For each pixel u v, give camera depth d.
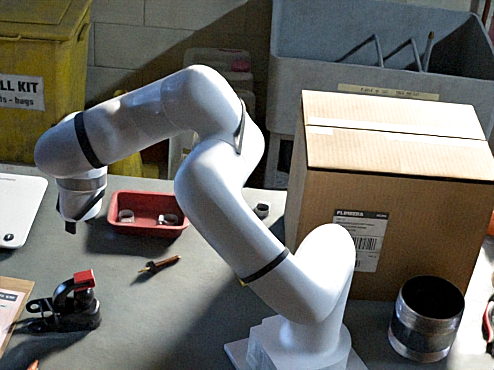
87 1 3.060
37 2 3.000
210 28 3.320
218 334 1.380
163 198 1.625
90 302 1.352
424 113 1.470
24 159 3.188
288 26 3.221
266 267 1.043
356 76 2.706
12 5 2.967
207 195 1.027
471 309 1.473
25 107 3.035
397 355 1.369
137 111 1.122
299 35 3.239
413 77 2.693
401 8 3.152
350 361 1.336
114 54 3.410
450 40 3.211
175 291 1.456
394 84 2.715
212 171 1.033
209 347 1.355
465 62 3.214
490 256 1.600
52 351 1.316
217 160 1.047
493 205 1.345
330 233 1.147
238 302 1.446
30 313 1.380
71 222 1.268
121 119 1.113
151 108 1.108
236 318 1.414
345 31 3.219
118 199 1.619
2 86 2.982
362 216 1.361
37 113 3.049
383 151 1.355
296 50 3.275
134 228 1.550
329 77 2.714
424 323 1.309
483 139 1.416
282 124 2.838
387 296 1.466
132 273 1.484
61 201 1.247
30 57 2.900
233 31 3.323
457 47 3.226
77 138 1.116
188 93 1.076
